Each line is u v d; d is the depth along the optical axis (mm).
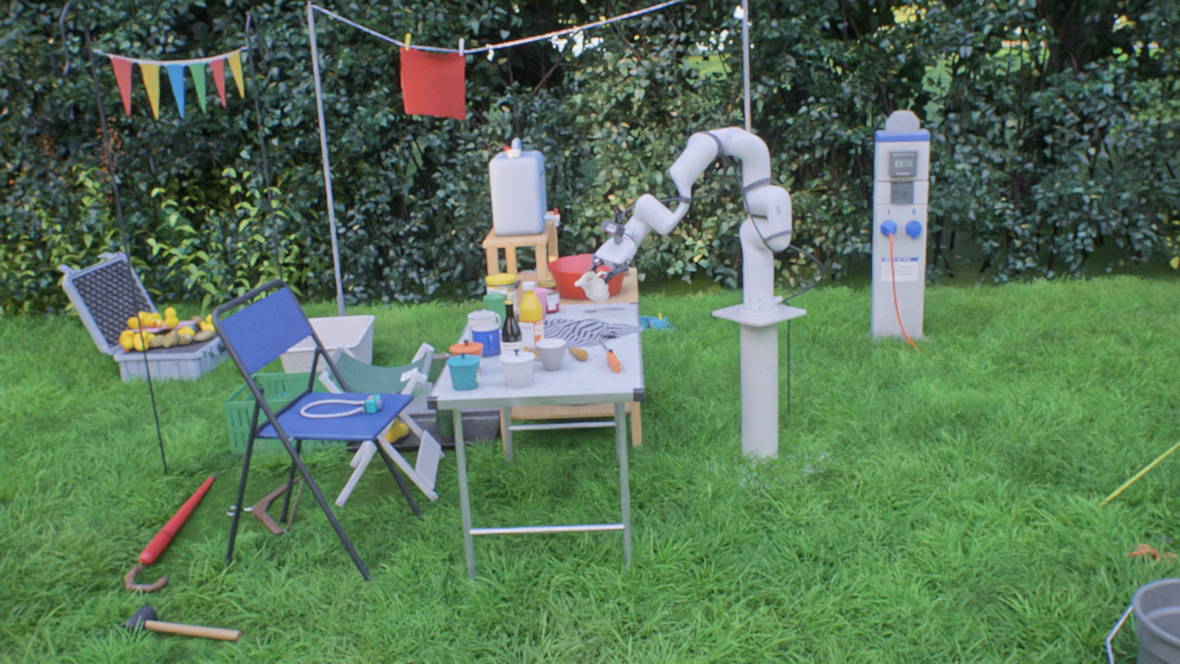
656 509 3250
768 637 2485
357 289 5928
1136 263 6074
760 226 3322
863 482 3310
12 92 6130
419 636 2621
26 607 2826
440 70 4958
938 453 3432
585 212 5970
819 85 5770
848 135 5561
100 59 6139
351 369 3505
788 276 5933
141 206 6385
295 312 3110
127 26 6044
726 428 3709
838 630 2547
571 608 2704
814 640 2494
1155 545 2755
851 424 3774
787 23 5756
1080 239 6033
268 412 2776
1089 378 4105
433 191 6659
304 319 3141
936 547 2824
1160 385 4040
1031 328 4752
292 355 4507
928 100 6488
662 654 2482
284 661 2525
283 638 2607
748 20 6231
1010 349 4608
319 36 6049
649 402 4140
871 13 5895
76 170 5985
